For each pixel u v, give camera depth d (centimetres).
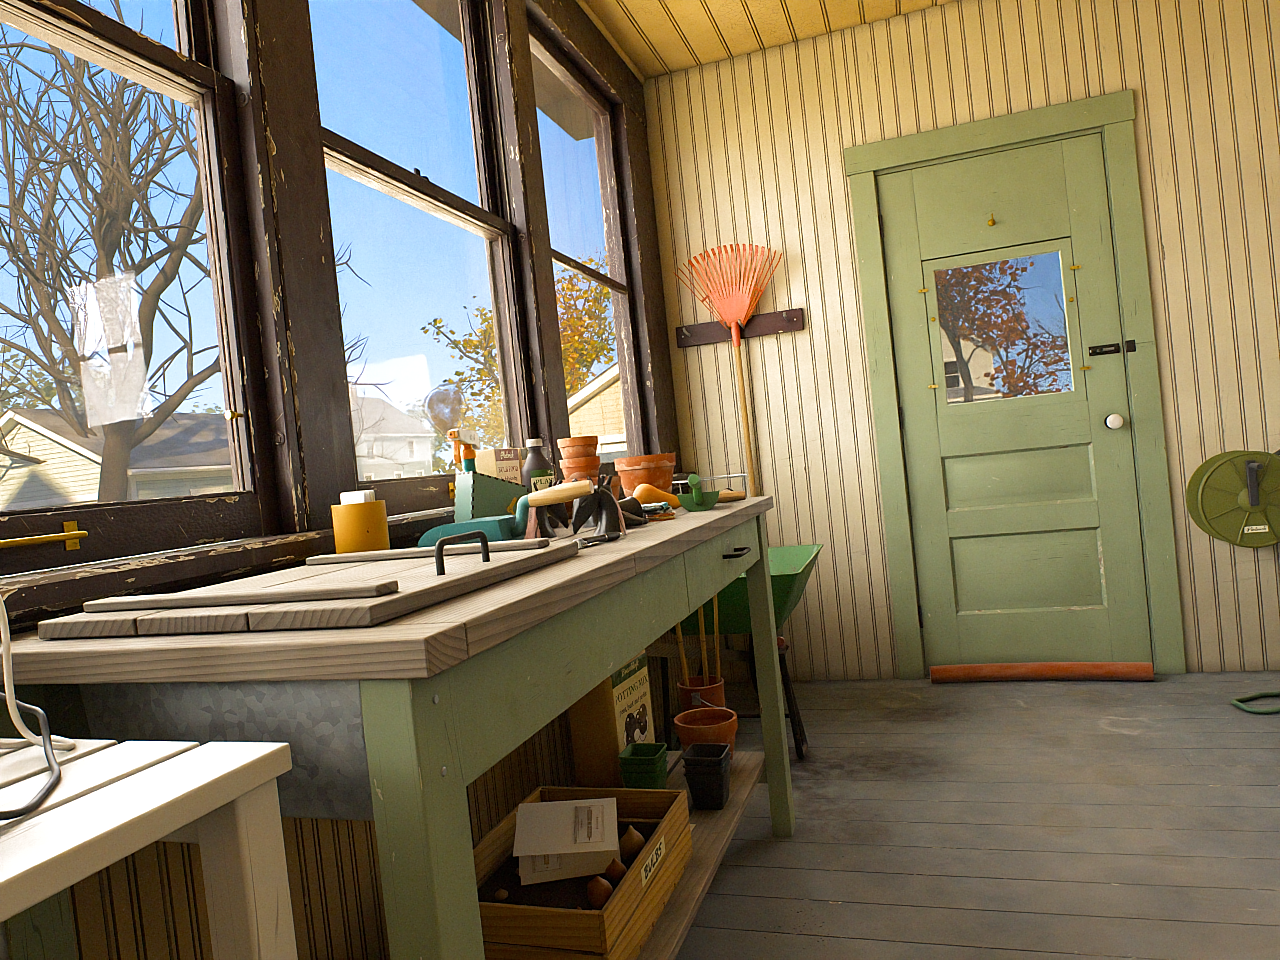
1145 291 307.5
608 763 200.9
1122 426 313.9
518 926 127.0
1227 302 301.0
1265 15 293.2
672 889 152.3
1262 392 299.0
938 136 327.2
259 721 78.6
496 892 143.7
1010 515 327.6
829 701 322.8
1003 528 328.7
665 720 274.9
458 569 94.2
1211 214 301.2
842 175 341.4
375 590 76.6
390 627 71.3
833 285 344.6
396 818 67.5
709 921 178.0
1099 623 319.4
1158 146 305.6
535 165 248.3
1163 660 311.1
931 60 328.7
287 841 131.3
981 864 189.3
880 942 163.9
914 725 285.7
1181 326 306.0
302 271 147.3
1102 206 312.6
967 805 220.1
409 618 75.1
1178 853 184.3
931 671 329.8
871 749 267.8
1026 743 258.4
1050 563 324.3
